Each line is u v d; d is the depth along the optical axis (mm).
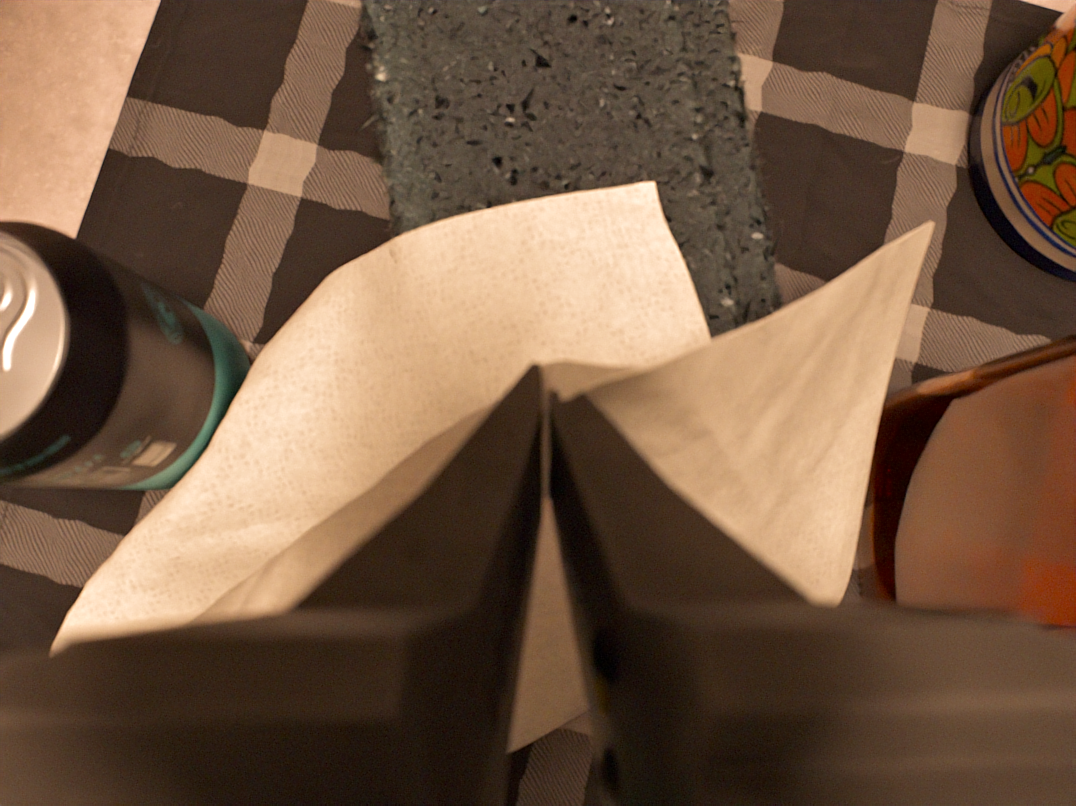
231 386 241
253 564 251
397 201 233
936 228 277
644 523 85
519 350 219
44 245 175
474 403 220
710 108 252
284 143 279
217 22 285
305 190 278
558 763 256
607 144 235
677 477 174
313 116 280
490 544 82
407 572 78
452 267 224
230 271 274
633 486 91
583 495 90
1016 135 250
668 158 235
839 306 169
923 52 284
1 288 169
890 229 277
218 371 232
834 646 51
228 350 245
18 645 259
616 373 116
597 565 86
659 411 144
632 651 72
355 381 235
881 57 284
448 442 143
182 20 285
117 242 275
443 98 236
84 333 171
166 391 200
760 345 144
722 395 148
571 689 225
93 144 280
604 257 226
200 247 275
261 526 245
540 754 256
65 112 282
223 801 53
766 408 171
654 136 236
